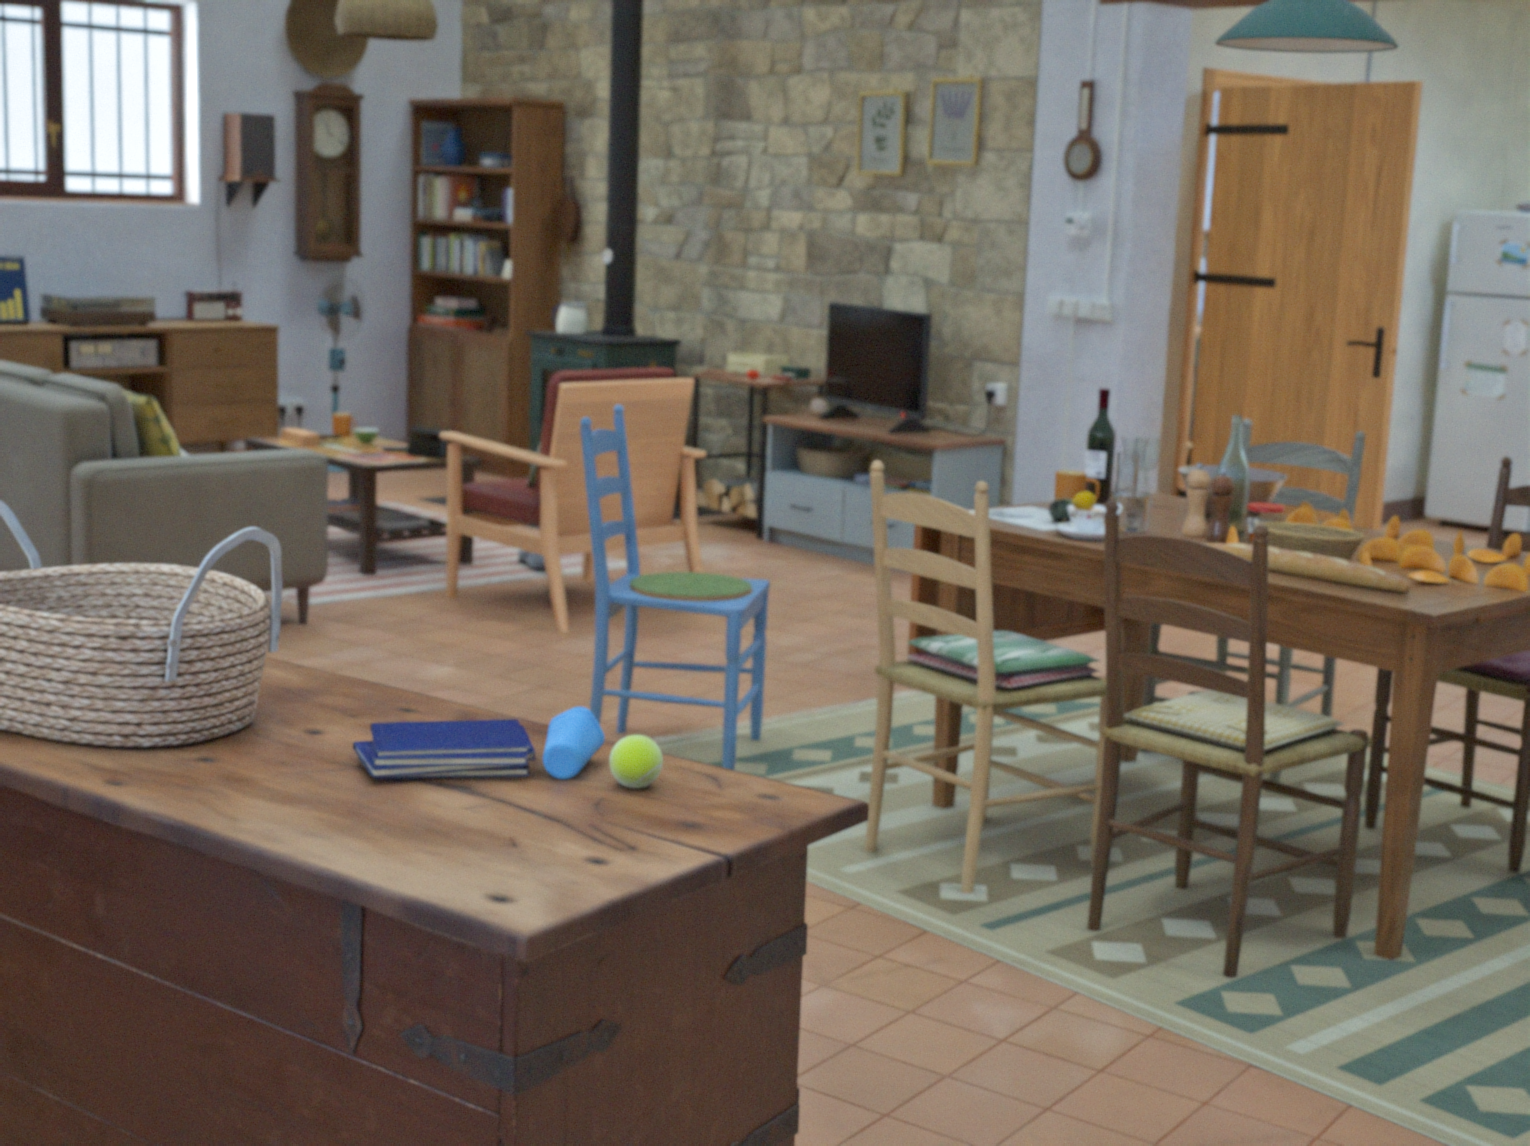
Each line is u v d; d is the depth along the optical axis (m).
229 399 9.990
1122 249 7.855
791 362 9.335
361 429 8.458
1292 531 4.632
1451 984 4.058
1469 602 4.126
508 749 2.528
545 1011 2.120
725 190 9.566
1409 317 10.045
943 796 5.092
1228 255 8.621
